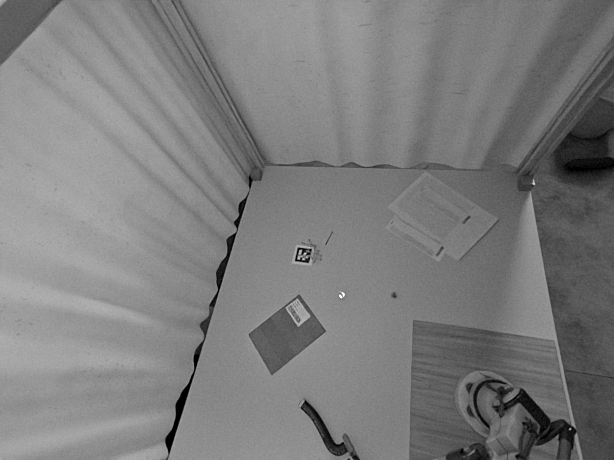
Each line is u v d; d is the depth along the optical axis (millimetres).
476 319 838
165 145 773
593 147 1768
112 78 613
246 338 944
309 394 836
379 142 1034
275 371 878
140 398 753
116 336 666
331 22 699
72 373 566
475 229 955
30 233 490
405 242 984
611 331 1351
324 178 1168
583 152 1766
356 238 1026
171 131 783
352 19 681
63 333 556
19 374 487
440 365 796
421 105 856
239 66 853
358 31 699
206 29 770
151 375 762
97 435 636
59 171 532
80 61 546
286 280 1007
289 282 1002
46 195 504
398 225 1016
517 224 936
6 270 473
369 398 803
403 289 916
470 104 836
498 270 885
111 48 610
